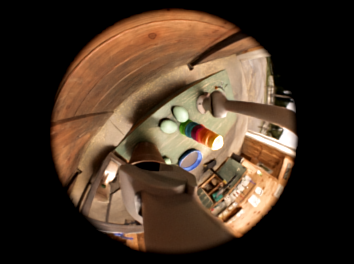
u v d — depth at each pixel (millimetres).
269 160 1460
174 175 81
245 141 2554
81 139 326
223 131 523
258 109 103
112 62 134
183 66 709
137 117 740
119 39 71
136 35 88
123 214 1343
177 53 347
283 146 868
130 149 291
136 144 296
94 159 635
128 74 287
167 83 731
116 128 679
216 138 185
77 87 87
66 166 201
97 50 56
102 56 84
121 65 183
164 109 294
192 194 54
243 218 664
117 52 110
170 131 276
